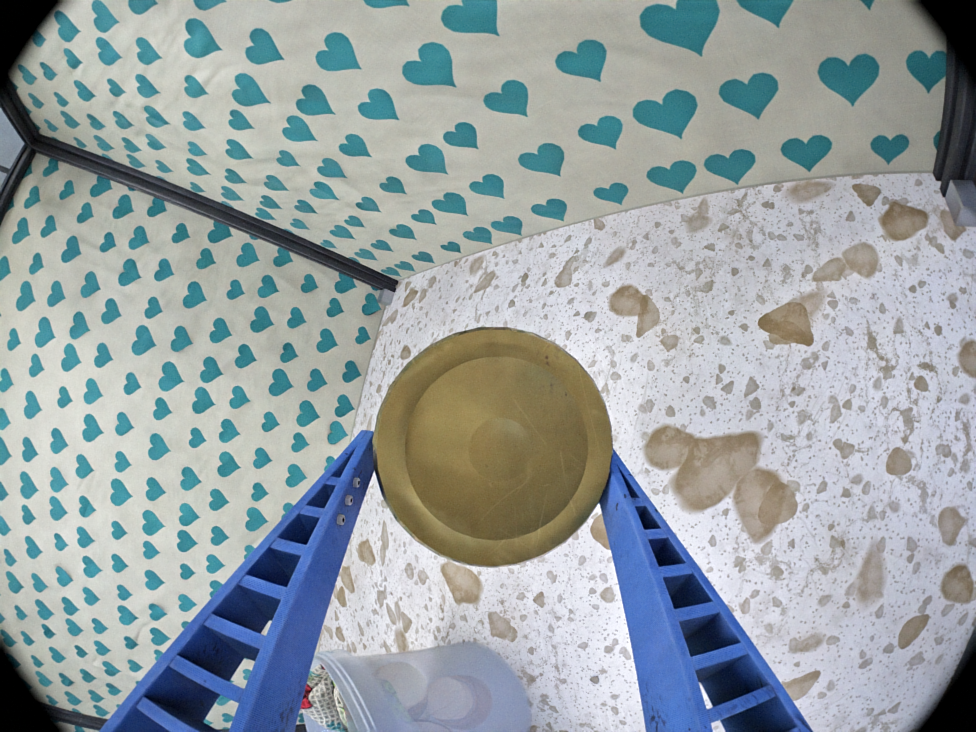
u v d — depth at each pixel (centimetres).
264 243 58.3
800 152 18.6
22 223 20.6
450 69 22.2
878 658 7.8
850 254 17.6
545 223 43.2
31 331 25.4
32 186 20.5
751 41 12.2
